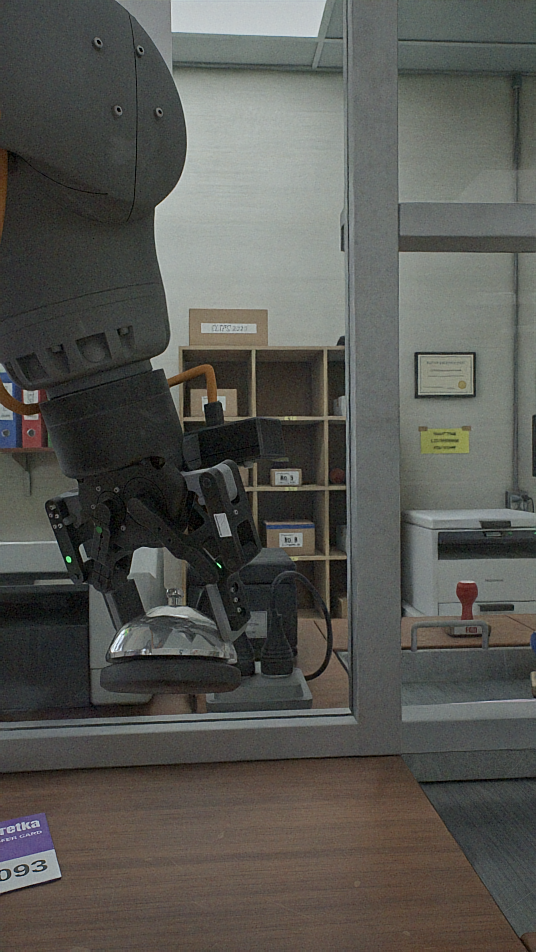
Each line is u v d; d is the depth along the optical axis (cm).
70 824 49.3
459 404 333.9
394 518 59.4
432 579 276.1
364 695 59.5
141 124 31.8
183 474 39.4
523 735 60.8
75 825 49.1
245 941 37.1
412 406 332.1
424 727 60.1
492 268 333.7
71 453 37.9
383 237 58.8
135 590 45.5
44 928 38.4
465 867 43.6
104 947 36.9
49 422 38.3
